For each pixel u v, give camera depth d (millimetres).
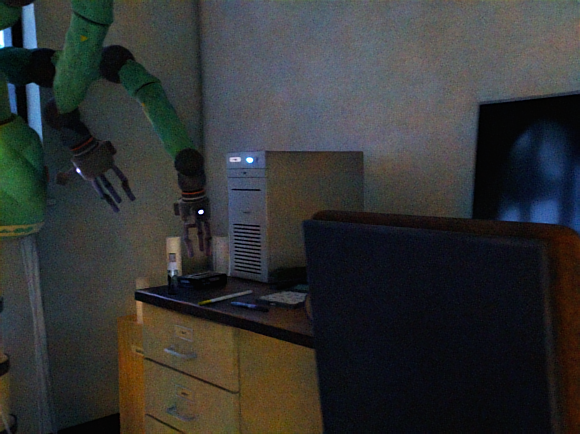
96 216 2592
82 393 2588
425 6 1985
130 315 2626
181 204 1744
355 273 884
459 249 728
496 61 1822
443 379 781
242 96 2672
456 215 1943
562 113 1512
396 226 830
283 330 1353
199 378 1645
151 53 2721
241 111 2683
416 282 791
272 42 2513
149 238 2747
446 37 1936
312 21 2345
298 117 2429
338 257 909
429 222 790
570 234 655
